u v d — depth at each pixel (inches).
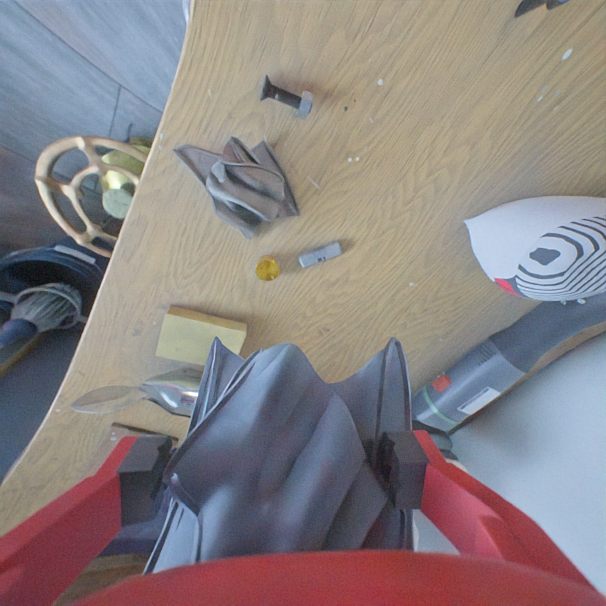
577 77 11.33
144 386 14.53
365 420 4.86
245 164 10.41
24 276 43.90
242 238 12.91
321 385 4.93
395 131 11.36
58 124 40.41
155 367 16.17
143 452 3.95
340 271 14.22
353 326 16.06
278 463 4.02
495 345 15.64
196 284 13.84
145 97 39.40
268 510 3.86
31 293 44.63
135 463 3.78
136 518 3.86
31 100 39.42
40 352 43.57
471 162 12.23
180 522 4.17
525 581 2.62
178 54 37.67
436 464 3.91
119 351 15.38
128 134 38.89
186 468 4.06
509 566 2.68
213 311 14.69
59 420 17.46
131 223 12.14
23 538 3.16
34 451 18.45
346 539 3.61
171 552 4.00
